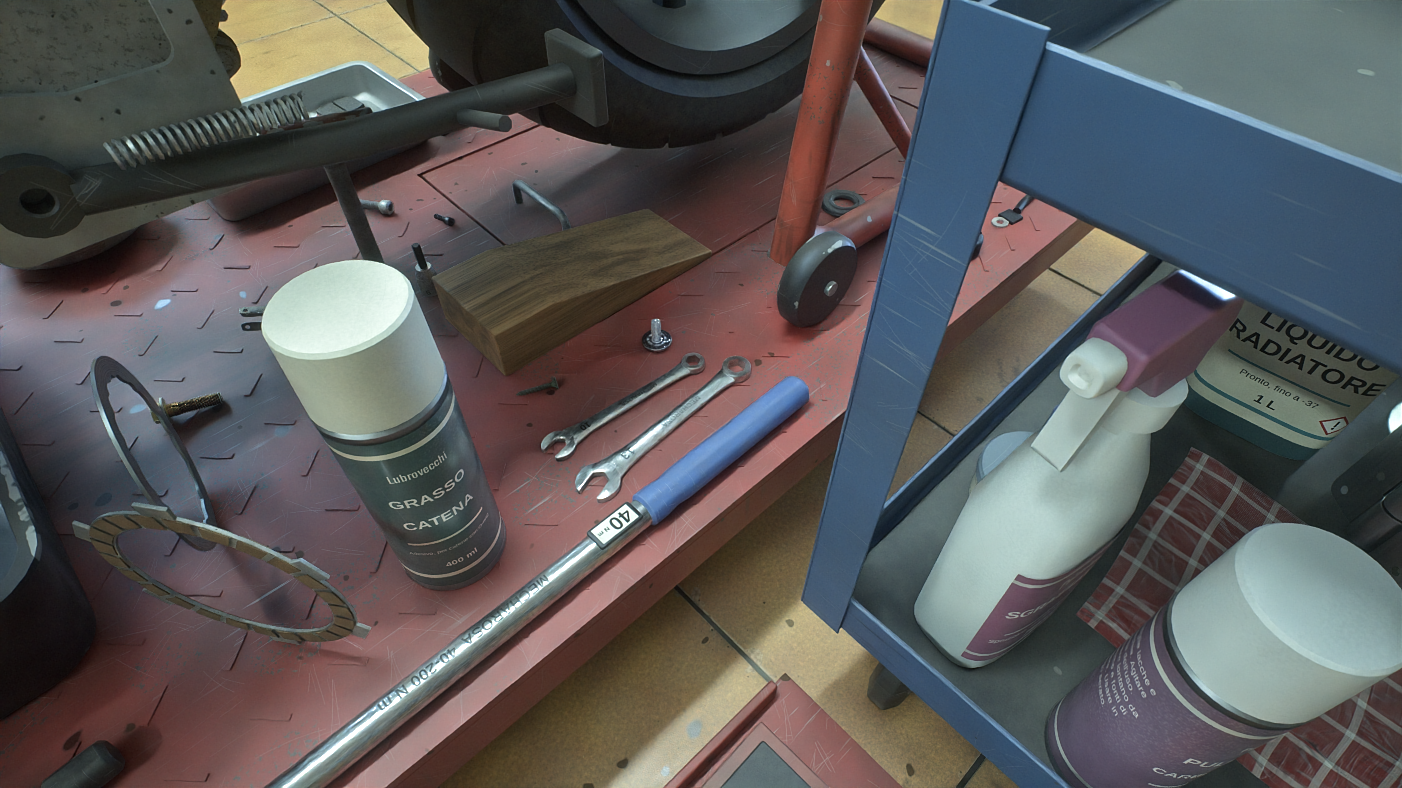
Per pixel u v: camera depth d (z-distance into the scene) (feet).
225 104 1.034
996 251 2.229
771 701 1.962
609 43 1.815
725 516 1.637
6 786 1.221
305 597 1.458
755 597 2.180
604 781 1.845
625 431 1.749
